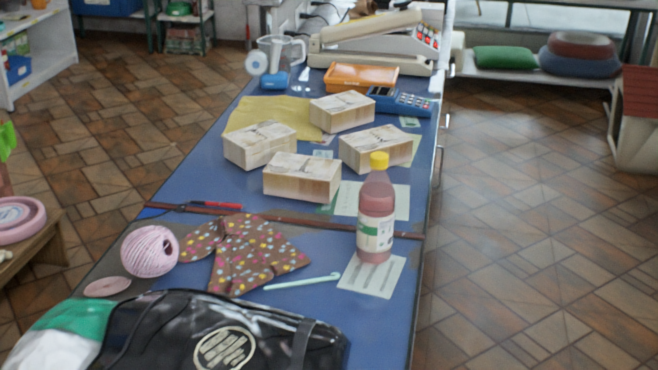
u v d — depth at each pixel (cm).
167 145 370.6
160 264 115.0
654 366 226.1
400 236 131.8
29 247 240.1
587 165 356.5
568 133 392.0
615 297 258.8
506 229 300.5
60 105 418.8
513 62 434.6
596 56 420.8
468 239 293.1
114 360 85.2
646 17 452.0
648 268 275.7
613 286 264.9
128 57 500.9
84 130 386.6
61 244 265.2
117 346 88.8
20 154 358.9
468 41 486.8
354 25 207.1
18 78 428.5
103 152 362.2
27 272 267.7
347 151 155.8
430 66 210.1
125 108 415.6
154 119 401.3
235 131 159.1
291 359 92.7
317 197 141.4
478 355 230.4
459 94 443.4
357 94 180.7
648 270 274.4
